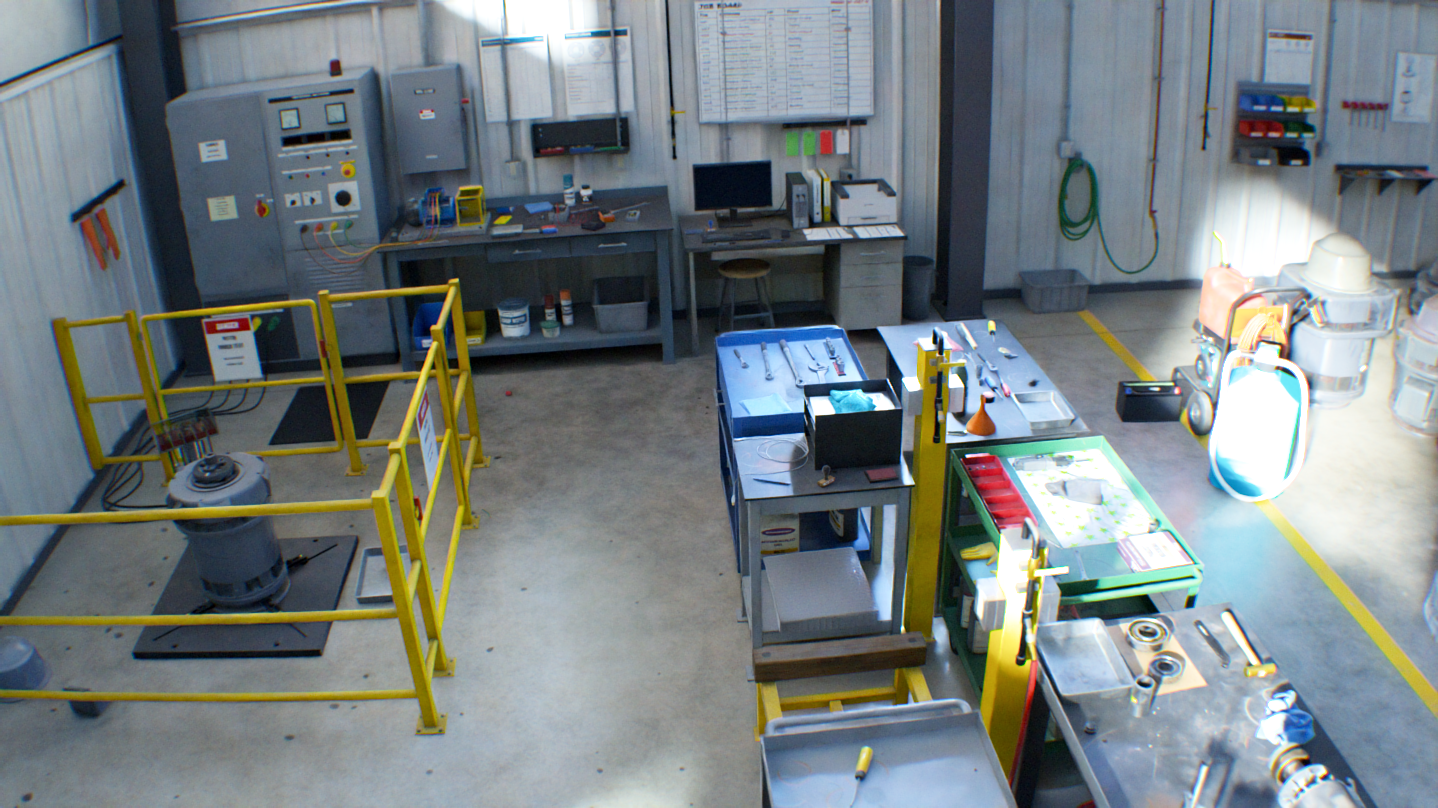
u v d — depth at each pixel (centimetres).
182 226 687.5
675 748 404.5
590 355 733.5
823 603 436.8
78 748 396.2
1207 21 719.9
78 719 412.5
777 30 701.8
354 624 477.7
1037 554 279.4
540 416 656.8
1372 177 756.2
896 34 710.7
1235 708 279.0
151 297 696.1
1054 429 434.7
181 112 643.4
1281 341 557.9
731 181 714.5
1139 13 715.3
